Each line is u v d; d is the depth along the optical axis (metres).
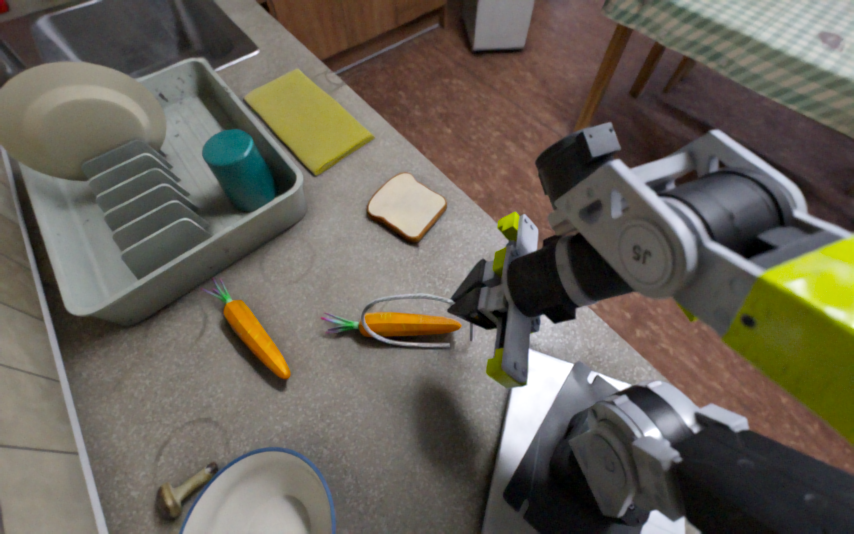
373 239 0.557
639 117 2.132
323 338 0.475
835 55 1.125
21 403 0.371
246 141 0.510
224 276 0.521
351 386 0.444
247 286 0.513
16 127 0.455
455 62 2.405
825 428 1.271
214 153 0.497
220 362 0.458
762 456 0.205
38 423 0.375
